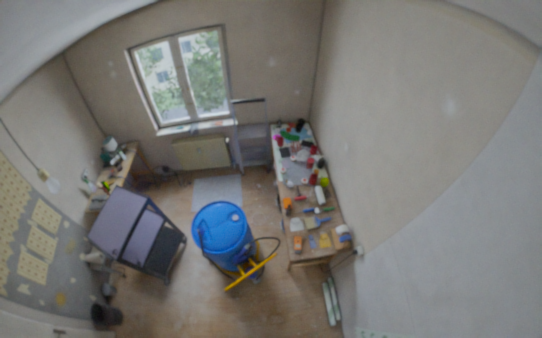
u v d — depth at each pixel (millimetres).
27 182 701
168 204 2613
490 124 345
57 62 860
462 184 498
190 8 1203
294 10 1397
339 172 1742
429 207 685
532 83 143
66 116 1246
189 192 2761
